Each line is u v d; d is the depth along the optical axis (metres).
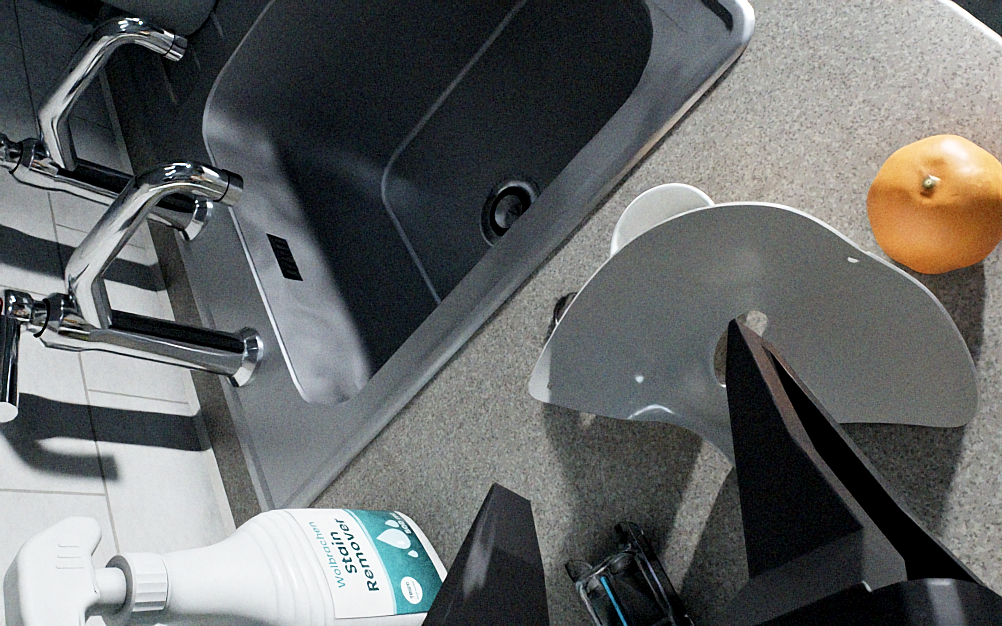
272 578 0.433
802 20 0.459
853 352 0.382
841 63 0.440
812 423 0.136
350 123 0.955
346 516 0.509
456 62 0.958
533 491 0.503
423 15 0.896
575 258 0.521
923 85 0.411
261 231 0.783
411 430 0.576
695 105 0.491
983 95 0.392
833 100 0.438
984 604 0.066
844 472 0.130
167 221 0.779
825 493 0.100
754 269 0.368
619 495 0.467
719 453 0.436
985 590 0.068
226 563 0.424
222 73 0.846
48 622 0.341
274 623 0.426
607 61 0.842
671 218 0.352
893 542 0.121
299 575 0.442
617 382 0.402
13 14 0.989
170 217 0.777
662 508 0.449
